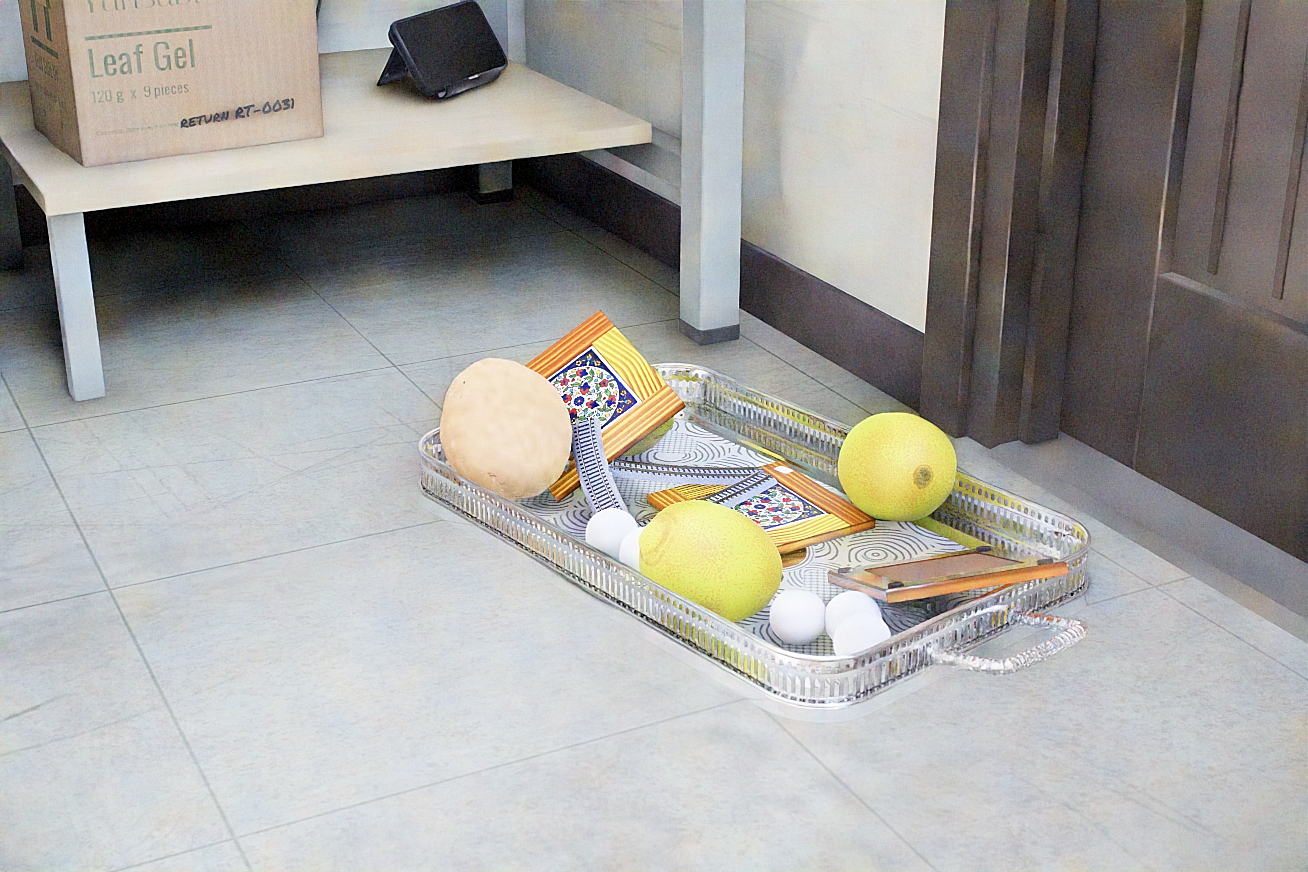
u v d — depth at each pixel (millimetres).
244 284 1752
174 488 1316
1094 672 1076
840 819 938
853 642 1048
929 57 1366
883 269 1473
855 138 1476
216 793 959
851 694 1026
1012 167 1297
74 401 1472
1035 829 931
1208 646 1105
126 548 1226
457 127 1591
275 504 1291
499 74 1768
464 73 1720
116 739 1007
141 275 1778
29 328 1635
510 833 927
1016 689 1058
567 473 1290
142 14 1442
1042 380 1363
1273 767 983
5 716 1029
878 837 924
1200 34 1207
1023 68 1268
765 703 1036
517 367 1262
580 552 1153
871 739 1009
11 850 913
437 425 1426
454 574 1192
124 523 1262
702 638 1074
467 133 1571
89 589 1171
